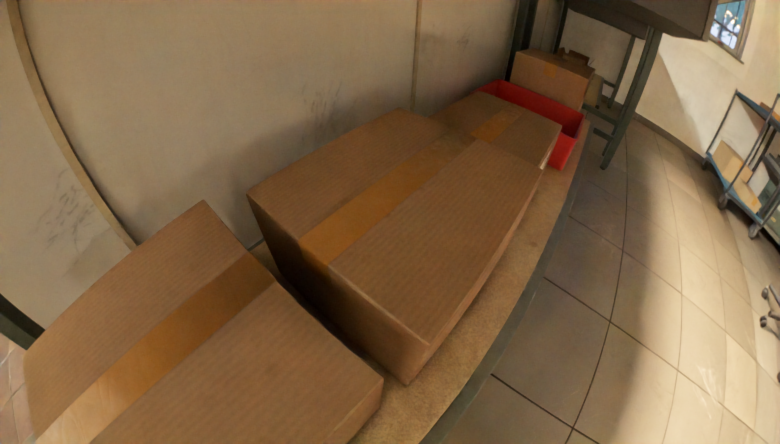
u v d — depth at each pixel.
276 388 0.175
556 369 0.533
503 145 0.513
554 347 0.572
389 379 0.374
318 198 0.343
